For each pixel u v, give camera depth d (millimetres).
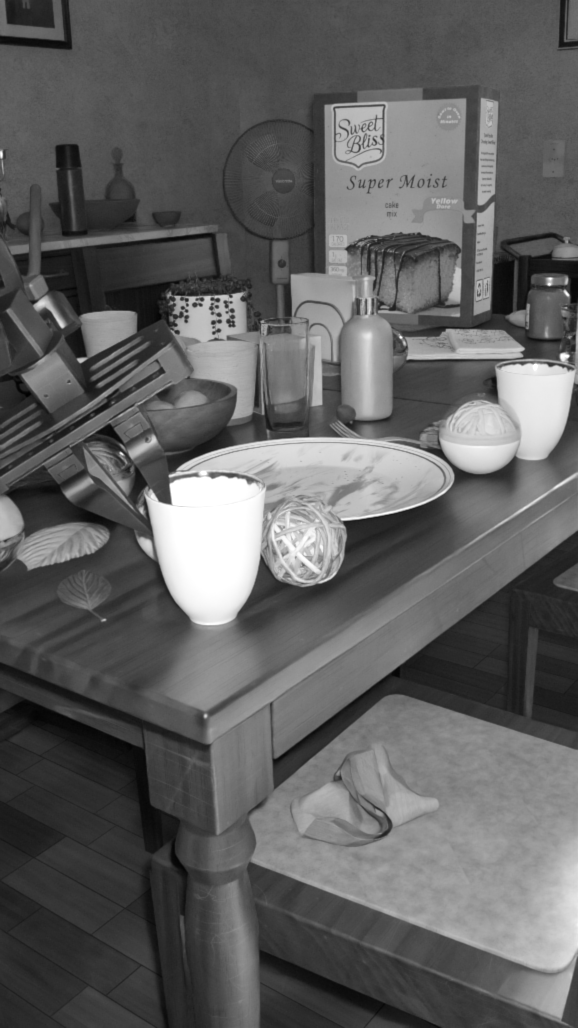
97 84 3493
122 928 1486
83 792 1819
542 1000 761
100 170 3573
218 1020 780
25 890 1571
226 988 768
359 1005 1335
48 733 2015
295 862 919
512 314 1845
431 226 1814
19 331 579
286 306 4238
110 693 622
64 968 1412
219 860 728
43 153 3364
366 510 883
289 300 4220
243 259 4280
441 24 3494
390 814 959
